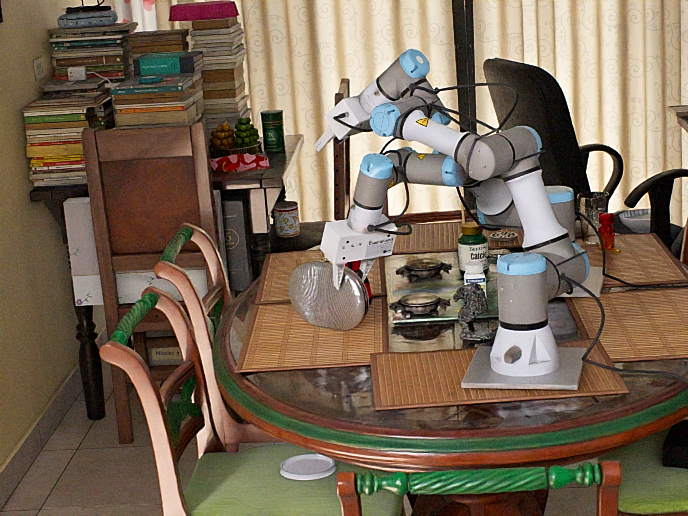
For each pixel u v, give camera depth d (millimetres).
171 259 3399
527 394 2536
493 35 5323
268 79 5364
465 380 2586
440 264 3293
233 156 4563
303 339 2933
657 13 5290
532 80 4415
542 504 3576
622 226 4914
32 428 4420
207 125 4931
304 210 5466
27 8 4630
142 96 4455
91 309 4653
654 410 2484
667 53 5232
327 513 2816
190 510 2875
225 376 2814
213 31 4841
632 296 3068
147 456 4399
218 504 2888
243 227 4436
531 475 2032
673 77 5248
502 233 3652
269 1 5354
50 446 4536
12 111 4406
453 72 5337
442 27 5326
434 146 2664
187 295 3337
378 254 2896
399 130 2695
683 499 2788
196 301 3340
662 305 2992
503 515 3151
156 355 4885
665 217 4553
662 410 2491
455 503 3212
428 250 3567
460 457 2396
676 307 2972
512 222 3167
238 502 2889
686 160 5430
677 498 2791
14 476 4216
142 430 4616
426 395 2566
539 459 2396
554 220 2675
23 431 4348
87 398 4715
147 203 4322
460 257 3285
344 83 4881
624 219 4796
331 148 5488
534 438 2398
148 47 4812
